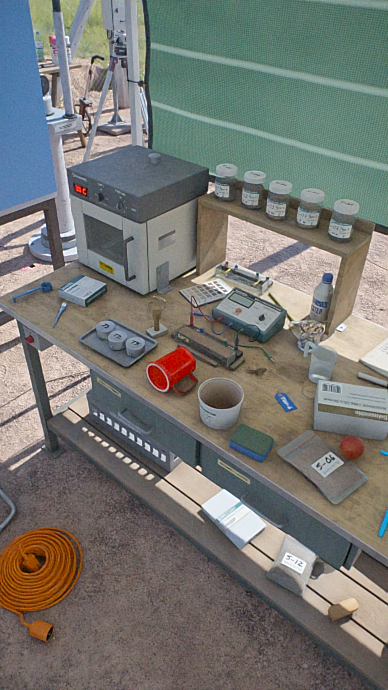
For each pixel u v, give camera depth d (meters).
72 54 5.685
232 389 1.360
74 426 2.102
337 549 1.209
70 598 1.769
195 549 1.921
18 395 2.527
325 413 1.292
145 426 1.543
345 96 1.476
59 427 2.096
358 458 1.266
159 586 1.809
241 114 1.749
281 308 1.639
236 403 1.365
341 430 1.318
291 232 1.553
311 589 1.613
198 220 1.782
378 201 1.573
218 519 1.761
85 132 5.784
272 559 1.682
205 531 1.749
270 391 1.443
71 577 1.799
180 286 1.857
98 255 1.840
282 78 1.580
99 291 1.775
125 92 6.458
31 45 2.143
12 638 1.666
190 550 1.917
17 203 2.414
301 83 1.552
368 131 1.486
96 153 5.256
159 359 1.410
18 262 3.522
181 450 1.470
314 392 1.445
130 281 1.787
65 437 2.068
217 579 1.834
